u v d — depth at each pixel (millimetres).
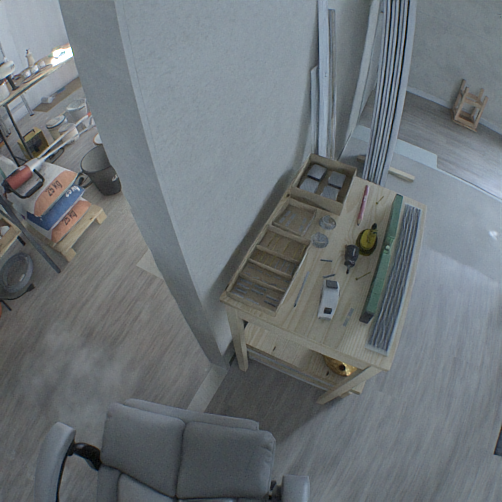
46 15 2287
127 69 258
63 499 907
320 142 974
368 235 755
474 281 1562
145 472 658
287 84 663
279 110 687
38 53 2541
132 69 262
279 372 1333
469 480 932
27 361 1302
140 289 1565
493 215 1859
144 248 1708
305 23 594
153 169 379
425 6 1975
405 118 2501
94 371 1310
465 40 2026
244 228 795
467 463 989
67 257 1626
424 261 1646
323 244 798
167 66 306
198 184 496
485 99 2175
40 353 1336
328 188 883
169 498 637
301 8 536
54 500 459
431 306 1488
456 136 2405
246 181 682
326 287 660
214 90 416
